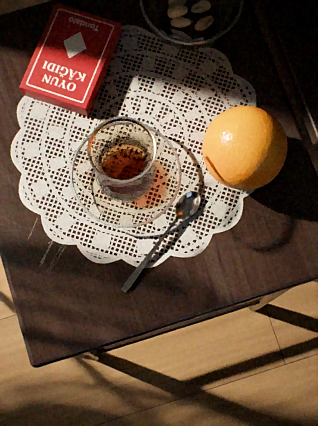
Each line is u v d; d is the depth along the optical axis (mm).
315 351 1064
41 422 1044
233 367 1059
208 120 676
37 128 677
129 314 639
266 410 1046
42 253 651
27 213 660
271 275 646
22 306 641
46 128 677
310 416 1043
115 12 703
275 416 1044
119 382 1056
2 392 1054
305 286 1085
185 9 679
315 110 669
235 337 1069
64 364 1062
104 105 680
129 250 650
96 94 679
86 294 643
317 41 684
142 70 688
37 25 701
